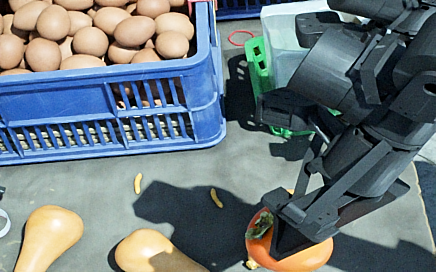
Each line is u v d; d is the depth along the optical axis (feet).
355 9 3.317
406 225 3.871
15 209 4.163
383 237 3.837
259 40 4.519
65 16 3.989
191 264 3.700
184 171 4.226
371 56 2.249
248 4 4.942
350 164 2.423
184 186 4.159
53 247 3.825
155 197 4.129
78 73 3.876
